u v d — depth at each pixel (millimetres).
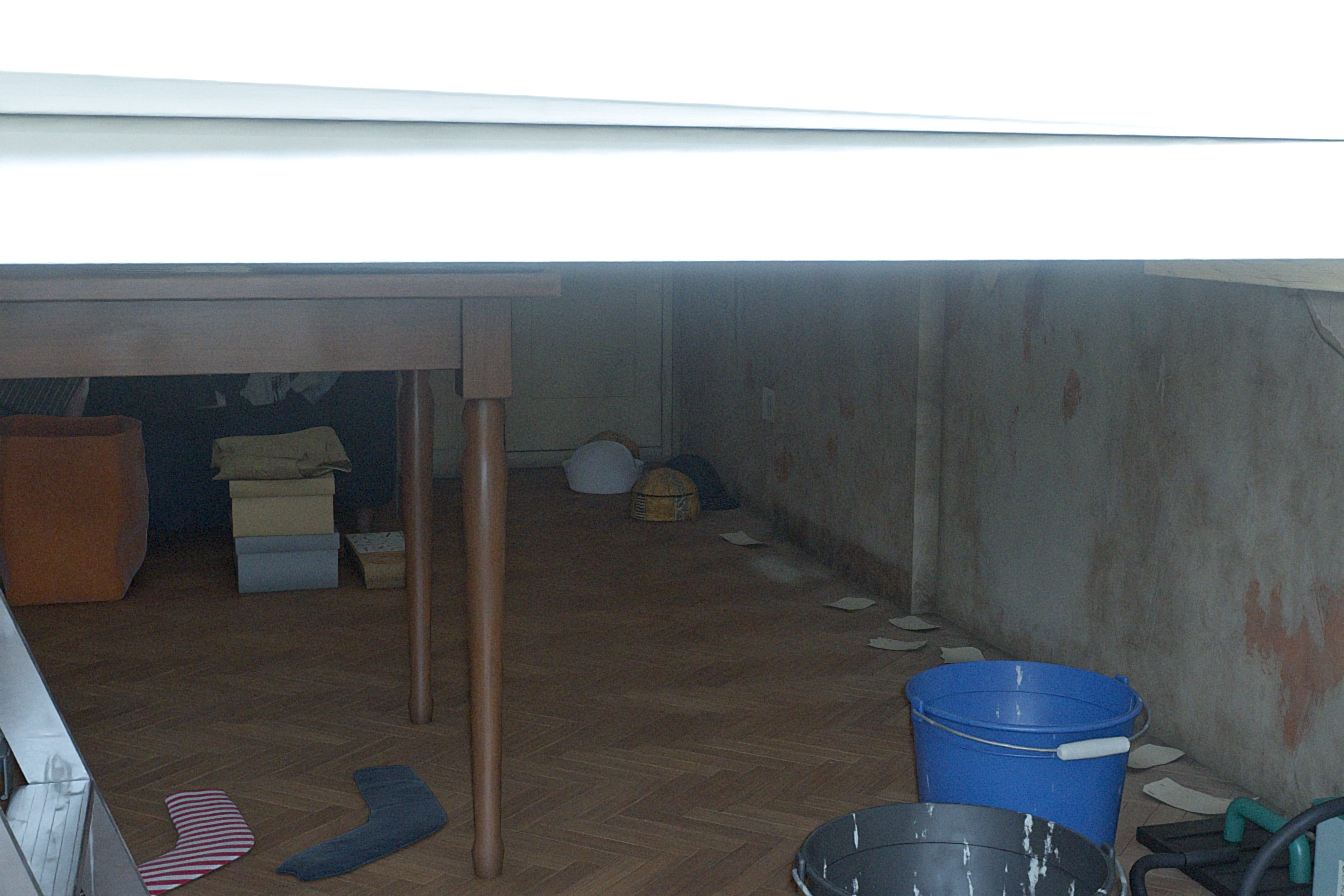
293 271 1902
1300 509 2306
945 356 3377
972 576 3292
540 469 5207
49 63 59
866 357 3632
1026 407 3055
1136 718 2730
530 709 2795
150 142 92
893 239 105
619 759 2552
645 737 2656
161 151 92
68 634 3240
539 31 70
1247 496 2421
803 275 3988
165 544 4066
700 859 2172
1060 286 2921
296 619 3367
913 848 1643
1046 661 3015
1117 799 1969
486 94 71
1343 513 2220
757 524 4370
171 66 62
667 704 2829
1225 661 2487
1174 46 96
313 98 73
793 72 79
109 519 3495
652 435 5334
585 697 2864
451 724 2713
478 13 68
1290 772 2347
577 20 71
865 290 3625
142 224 93
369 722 2720
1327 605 2257
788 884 2096
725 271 4744
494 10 69
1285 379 2328
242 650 3137
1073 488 2901
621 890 2074
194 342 1912
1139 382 2687
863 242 105
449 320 1989
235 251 94
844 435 3770
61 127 91
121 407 3831
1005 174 107
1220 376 2475
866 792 2420
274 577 3597
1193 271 1451
